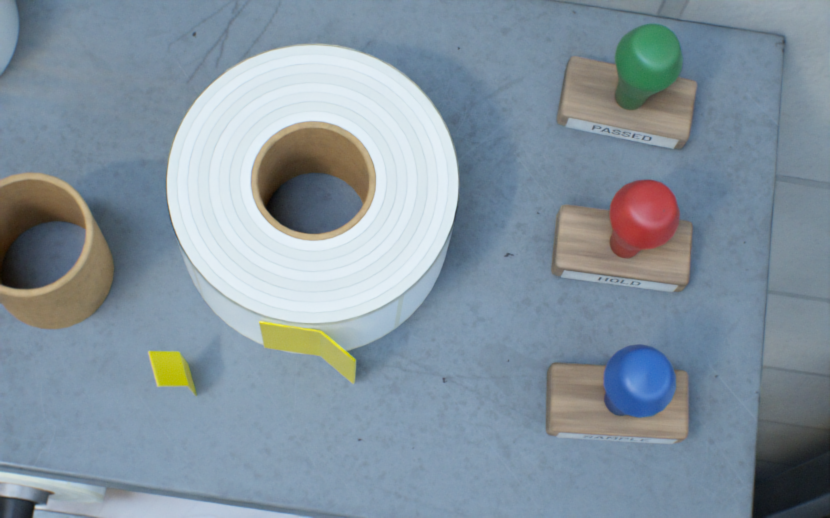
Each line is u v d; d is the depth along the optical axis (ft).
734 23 1.948
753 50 1.947
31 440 1.743
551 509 1.759
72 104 1.865
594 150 1.892
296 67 1.724
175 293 1.804
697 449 1.791
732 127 1.914
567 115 1.851
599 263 1.795
